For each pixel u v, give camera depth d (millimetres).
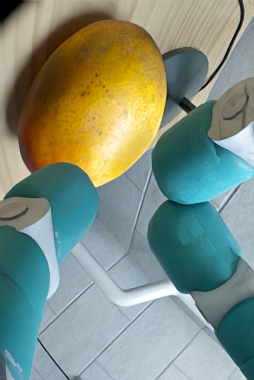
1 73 139
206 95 485
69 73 150
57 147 173
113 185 923
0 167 220
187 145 62
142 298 853
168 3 222
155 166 68
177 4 232
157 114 215
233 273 79
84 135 175
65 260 1045
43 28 139
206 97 492
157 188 785
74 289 1026
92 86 159
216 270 77
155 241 77
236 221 685
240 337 75
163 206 77
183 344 1145
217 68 423
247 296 79
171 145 64
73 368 922
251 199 618
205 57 351
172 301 1189
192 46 326
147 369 1048
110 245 1152
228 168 63
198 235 76
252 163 63
